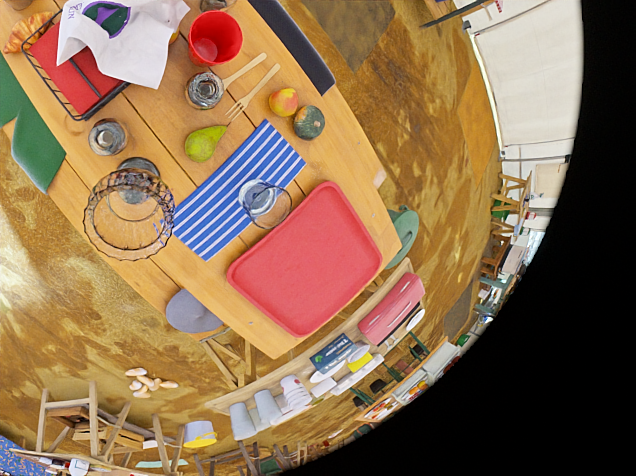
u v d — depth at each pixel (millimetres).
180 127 549
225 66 569
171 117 554
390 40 1299
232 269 456
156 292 720
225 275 472
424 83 1220
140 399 859
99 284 1132
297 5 1376
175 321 649
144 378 900
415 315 307
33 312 1089
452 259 800
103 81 517
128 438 509
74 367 969
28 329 1054
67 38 422
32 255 1178
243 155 526
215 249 487
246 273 466
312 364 353
